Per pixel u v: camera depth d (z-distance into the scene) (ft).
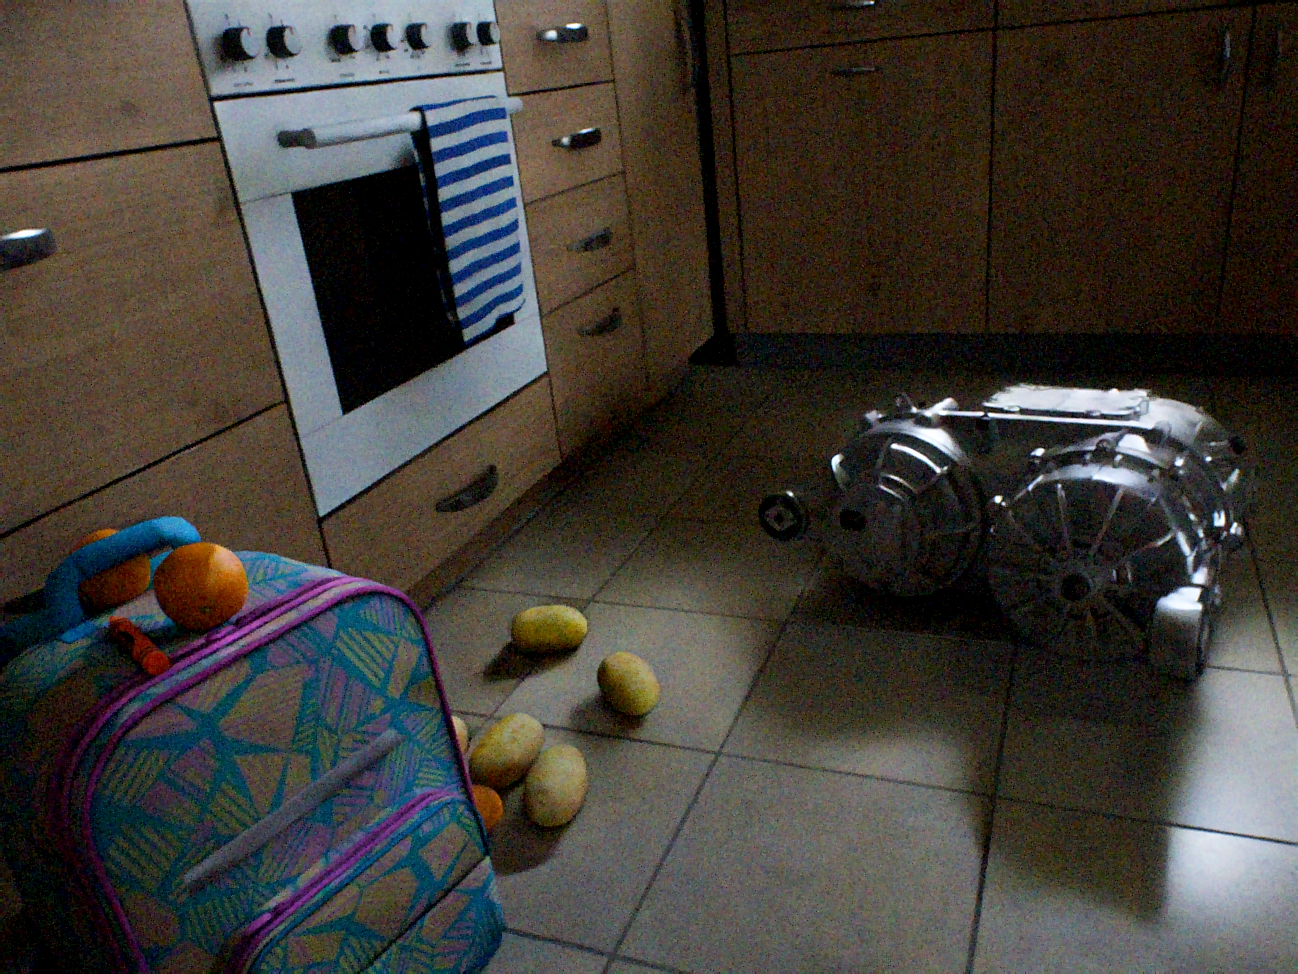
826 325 7.867
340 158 3.996
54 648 2.332
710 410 7.534
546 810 3.482
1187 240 6.754
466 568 5.450
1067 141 6.766
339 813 2.493
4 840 2.316
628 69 6.368
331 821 2.477
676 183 7.220
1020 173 6.946
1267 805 3.341
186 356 3.372
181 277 3.333
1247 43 6.204
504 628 4.882
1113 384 7.210
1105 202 6.834
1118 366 7.387
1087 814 3.382
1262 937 2.877
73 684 2.187
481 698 4.355
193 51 3.318
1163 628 3.331
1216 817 3.315
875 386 7.676
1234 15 6.170
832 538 4.451
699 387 8.073
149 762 2.089
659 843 3.452
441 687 2.738
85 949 2.287
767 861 3.328
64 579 2.373
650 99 6.709
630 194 6.515
